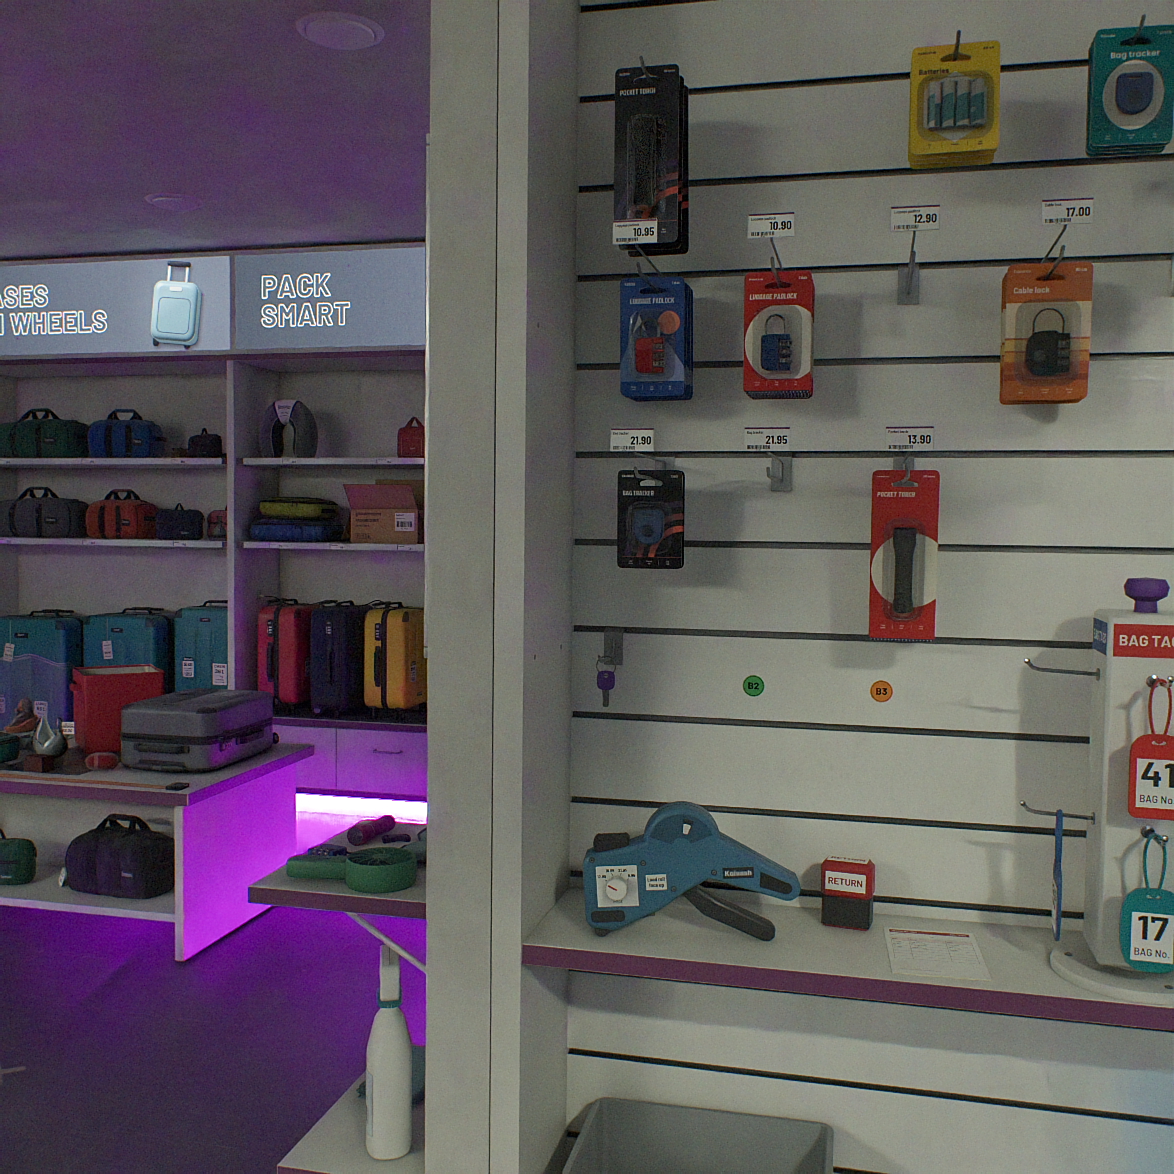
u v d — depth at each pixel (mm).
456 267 1342
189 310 5622
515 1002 1365
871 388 1455
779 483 1485
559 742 1509
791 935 1399
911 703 1462
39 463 5853
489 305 1335
